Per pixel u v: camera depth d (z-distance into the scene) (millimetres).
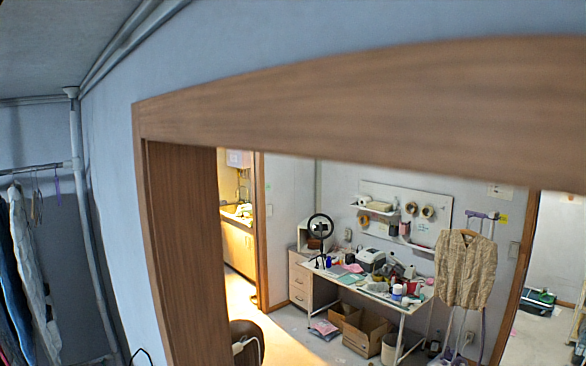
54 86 1066
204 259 611
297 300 3618
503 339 2247
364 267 2989
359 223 3248
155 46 441
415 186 2808
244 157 4474
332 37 192
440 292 2303
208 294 626
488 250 1963
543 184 107
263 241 3391
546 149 104
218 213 623
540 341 2599
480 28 125
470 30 129
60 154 1401
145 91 495
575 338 2351
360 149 175
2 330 863
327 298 3594
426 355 2740
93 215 1420
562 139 99
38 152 1324
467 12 128
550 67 98
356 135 176
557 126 100
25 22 365
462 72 126
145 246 574
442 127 138
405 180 2878
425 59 139
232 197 5048
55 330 1066
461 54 125
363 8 171
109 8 396
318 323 3220
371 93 164
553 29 100
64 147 1410
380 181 3090
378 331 2772
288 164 3481
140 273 708
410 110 149
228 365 680
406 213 2889
